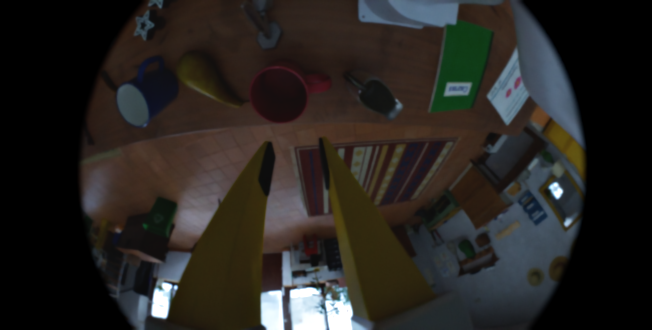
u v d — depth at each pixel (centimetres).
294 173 180.5
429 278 327.9
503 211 180.0
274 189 195.5
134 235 152.4
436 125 38.5
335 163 6.9
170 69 17.8
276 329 254.7
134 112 15.1
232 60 20.6
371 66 25.7
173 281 264.8
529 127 136.5
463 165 239.5
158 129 24.4
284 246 362.4
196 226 236.5
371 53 23.9
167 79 17.1
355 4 17.8
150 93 13.9
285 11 17.2
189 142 122.9
